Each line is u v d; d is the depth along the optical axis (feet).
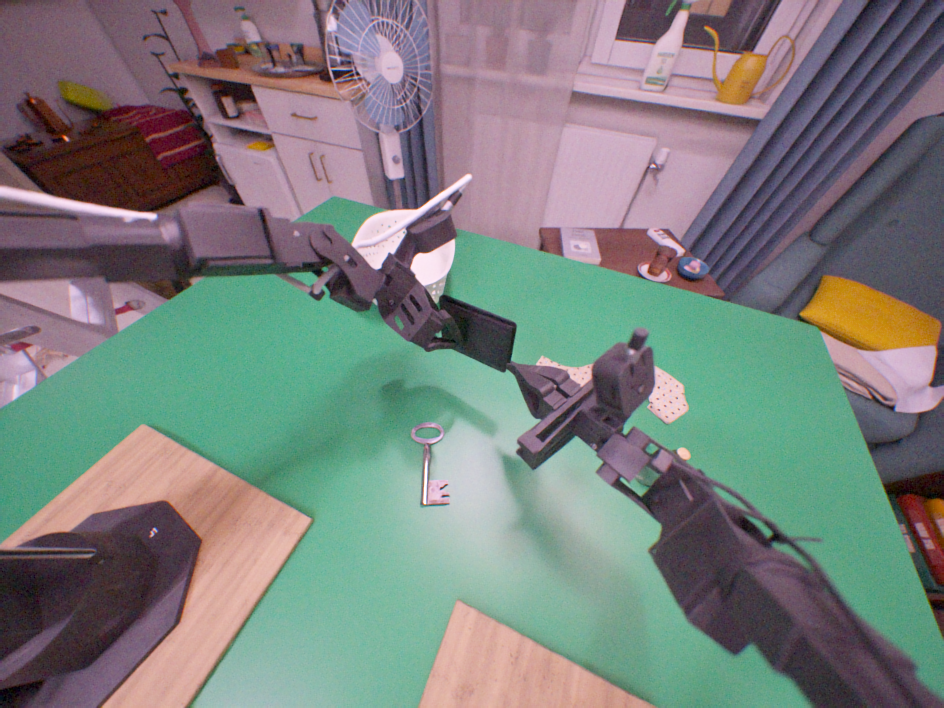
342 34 4.184
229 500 1.350
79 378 1.737
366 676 1.058
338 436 1.592
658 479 0.881
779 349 2.108
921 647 1.158
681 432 1.687
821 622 0.413
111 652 1.017
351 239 2.719
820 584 0.497
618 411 0.762
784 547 1.356
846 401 1.861
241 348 1.919
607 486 1.492
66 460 1.456
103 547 0.986
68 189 5.816
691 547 0.637
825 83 2.892
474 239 2.801
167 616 1.081
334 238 0.896
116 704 0.965
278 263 0.743
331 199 3.159
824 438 1.699
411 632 1.134
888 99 2.752
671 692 1.063
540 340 2.066
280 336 1.993
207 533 1.269
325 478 1.460
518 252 2.701
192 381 1.757
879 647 0.341
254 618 1.138
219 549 1.236
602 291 2.415
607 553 1.317
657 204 5.117
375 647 1.104
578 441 1.630
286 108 4.752
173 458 1.450
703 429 1.704
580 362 1.963
